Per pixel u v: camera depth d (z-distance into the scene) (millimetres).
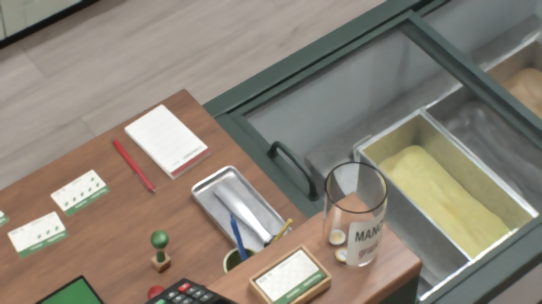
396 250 1700
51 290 1828
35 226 1909
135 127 2049
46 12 3506
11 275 1846
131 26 3647
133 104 3424
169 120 2062
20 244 1884
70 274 1849
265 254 1690
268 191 1971
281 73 2248
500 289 1948
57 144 3314
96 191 1960
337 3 3740
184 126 2053
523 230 2016
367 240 1635
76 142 3321
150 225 1918
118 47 3583
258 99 2210
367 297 1644
